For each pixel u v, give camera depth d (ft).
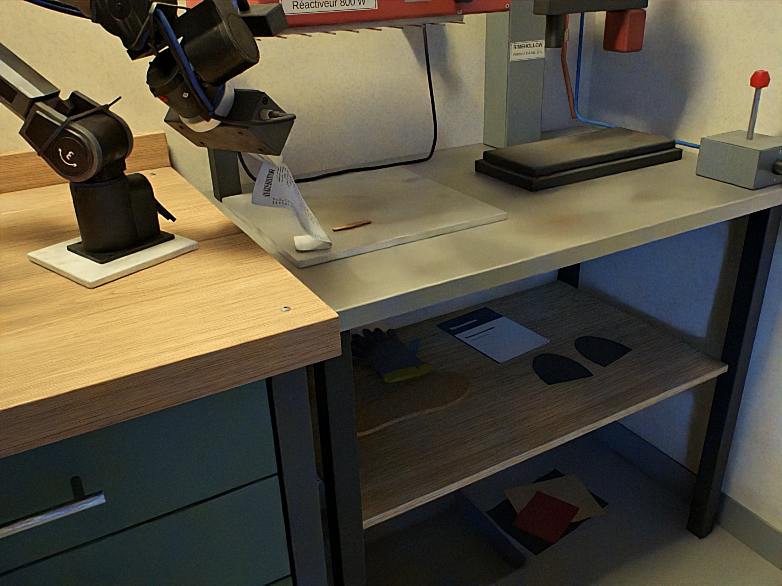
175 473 2.301
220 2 2.228
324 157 4.498
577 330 5.049
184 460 2.301
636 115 5.061
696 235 4.852
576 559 5.024
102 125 2.501
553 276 5.962
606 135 4.566
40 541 2.147
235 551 2.550
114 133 2.536
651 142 4.358
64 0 2.263
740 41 4.221
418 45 4.539
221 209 3.838
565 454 6.103
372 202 3.730
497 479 5.839
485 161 4.292
